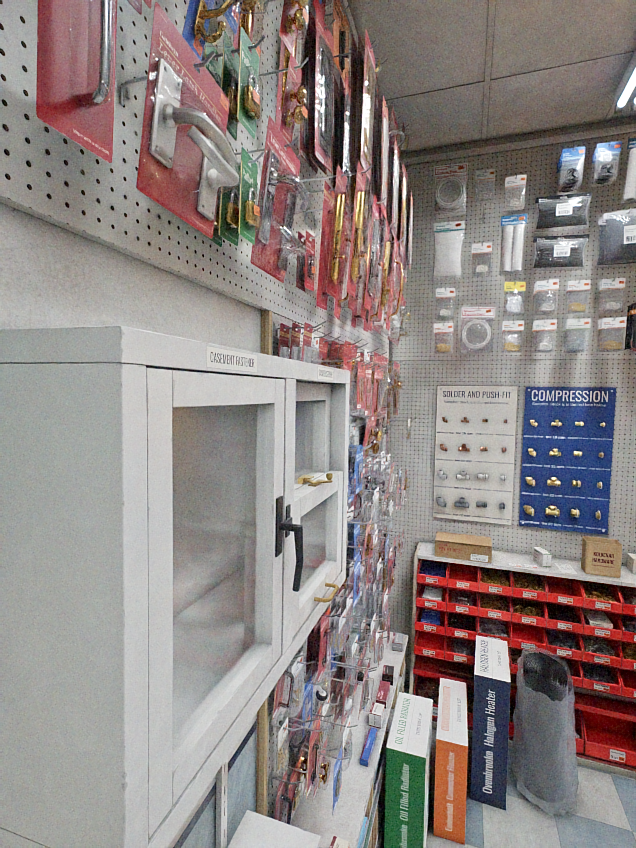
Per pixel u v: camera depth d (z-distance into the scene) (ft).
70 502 1.275
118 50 2.085
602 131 7.773
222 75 2.355
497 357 8.530
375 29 5.944
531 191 8.192
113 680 1.263
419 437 9.073
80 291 2.004
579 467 8.175
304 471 3.515
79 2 1.440
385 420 8.710
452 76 6.786
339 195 3.620
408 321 9.006
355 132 3.987
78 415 1.247
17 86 1.642
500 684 6.608
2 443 1.343
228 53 2.397
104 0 1.393
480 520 8.763
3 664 1.395
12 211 1.703
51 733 1.348
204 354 1.559
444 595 8.784
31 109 1.694
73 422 1.254
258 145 3.419
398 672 7.149
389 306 5.363
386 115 4.764
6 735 1.408
